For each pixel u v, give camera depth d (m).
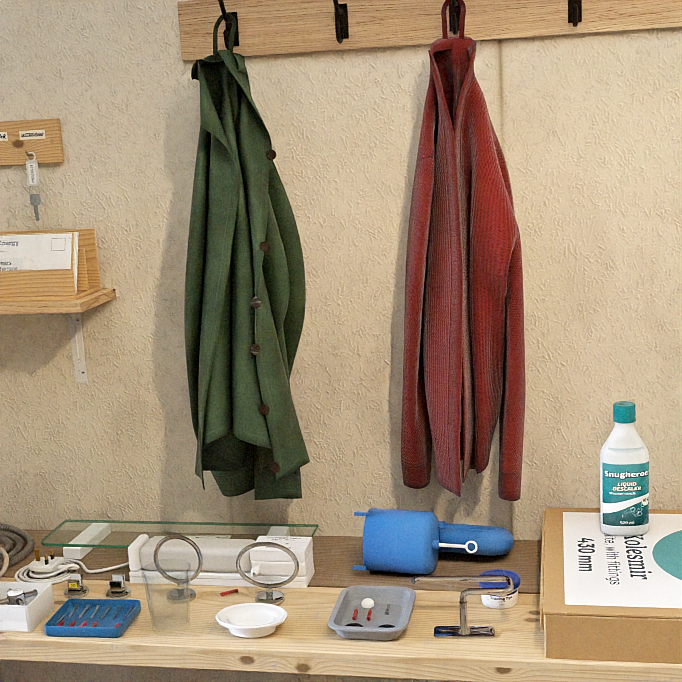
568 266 1.891
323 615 1.720
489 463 1.992
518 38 1.823
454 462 1.822
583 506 1.976
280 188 1.928
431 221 1.805
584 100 1.828
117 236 2.037
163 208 2.008
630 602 1.545
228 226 1.836
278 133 1.938
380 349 1.986
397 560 1.820
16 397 2.148
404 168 1.909
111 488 2.150
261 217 1.836
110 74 1.974
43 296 1.947
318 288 1.984
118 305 2.066
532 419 1.960
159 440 2.109
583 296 1.896
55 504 2.182
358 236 1.950
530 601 1.729
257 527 2.108
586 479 1.964
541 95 1.839
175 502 2.130
